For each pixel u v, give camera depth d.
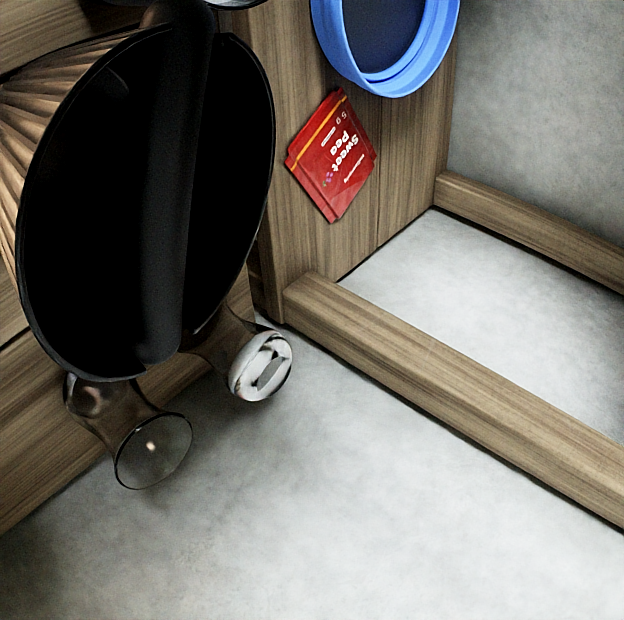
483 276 0.525
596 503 0.300
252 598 0.296
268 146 0.222
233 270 0.236
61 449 0.329
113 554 0.317
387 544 0.323
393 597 0.293
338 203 0.439
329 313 0.420
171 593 0.297
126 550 0.320
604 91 0.405
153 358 0.206
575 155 0.472
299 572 0.310
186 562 0.316
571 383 0.413
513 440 0.333
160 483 0.364
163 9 0.139
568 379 0.417
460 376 0.365
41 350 0.283
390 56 0.399
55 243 0.242
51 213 0.245
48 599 0.282
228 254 0.240
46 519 0.334
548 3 0.389
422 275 0.530
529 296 0.499
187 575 0.308
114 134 0.254
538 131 0.490
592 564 0.287
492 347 0.452
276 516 0.343
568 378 0.418
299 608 0.290
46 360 0.289
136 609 0.286
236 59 0.182
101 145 0.251
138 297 0.190
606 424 0.377
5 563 0.299
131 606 0.287
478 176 0.583
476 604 0.282
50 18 0.192
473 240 0.572
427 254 0.555
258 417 0.409
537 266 0.534
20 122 0.133
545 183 0.520
